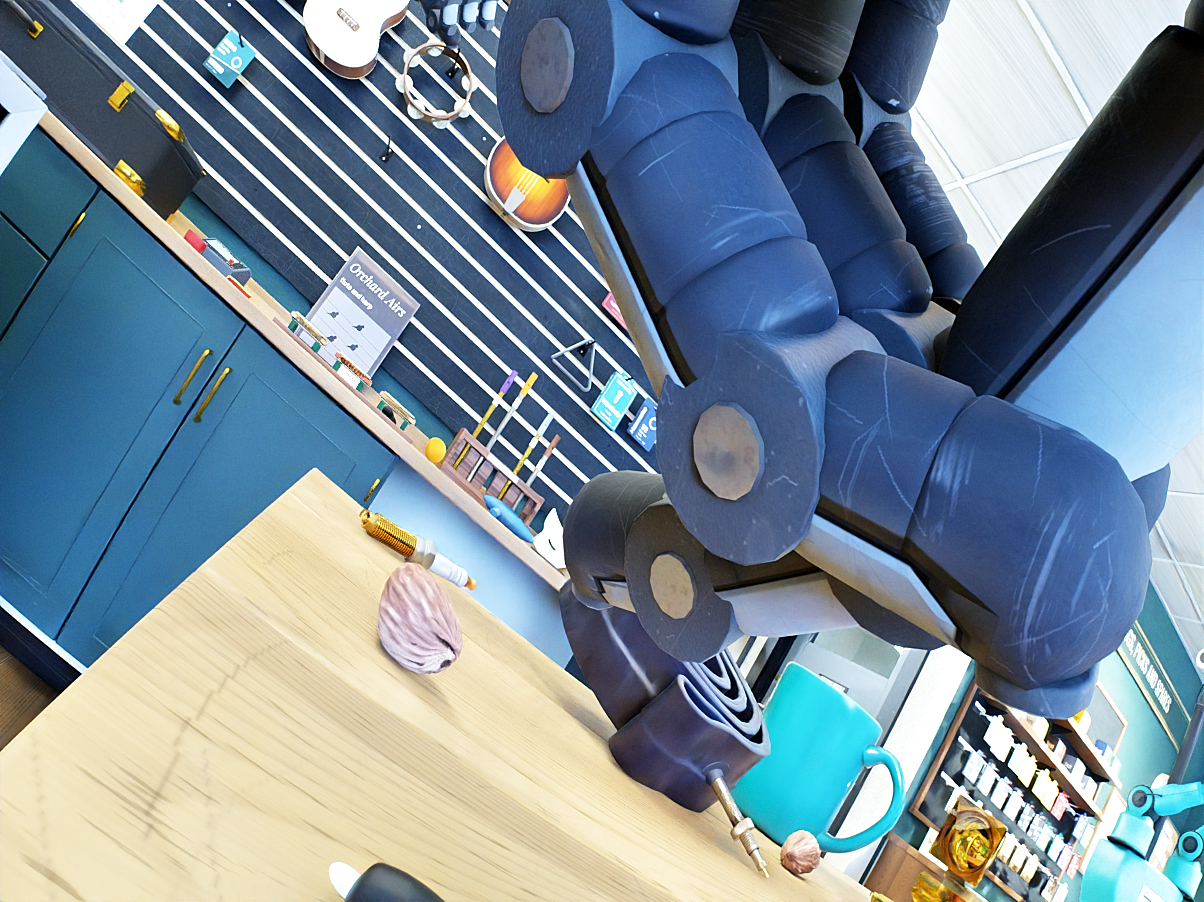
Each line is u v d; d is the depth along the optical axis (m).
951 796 2.878
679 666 0.287
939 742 2.984
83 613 1.203
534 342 2.031
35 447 1.157
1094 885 2.225
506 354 2.001
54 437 1.171
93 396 1.198
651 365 0.057
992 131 2.273
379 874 0.062
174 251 1.234
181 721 0.073
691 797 0.294
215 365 1.287
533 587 2.058
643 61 0.054
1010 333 0.053
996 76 2.089
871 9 0.079
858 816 2.918
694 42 0.058
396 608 0.166
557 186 1.934
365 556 0.270
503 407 2.005
